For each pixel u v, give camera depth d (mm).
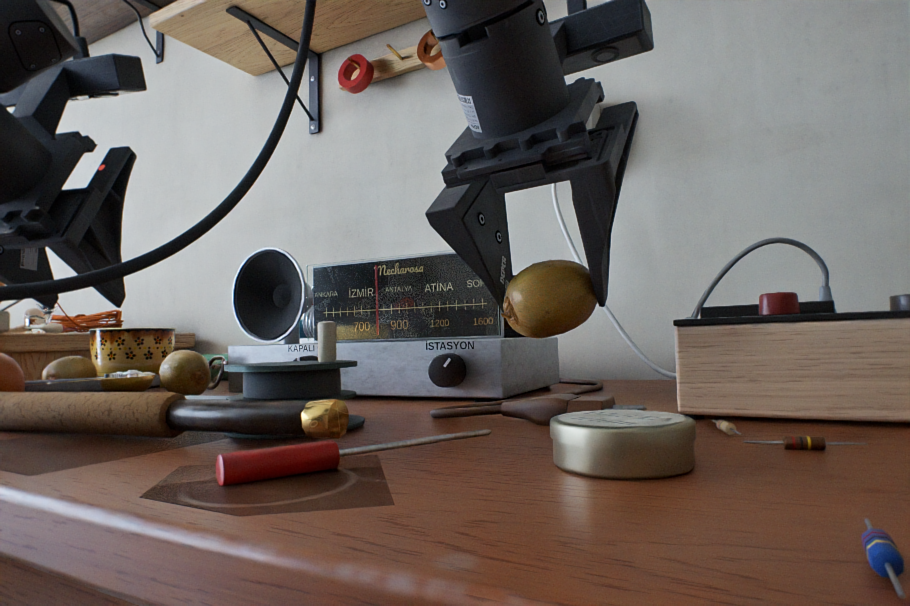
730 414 335
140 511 183
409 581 128
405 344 504
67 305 1297
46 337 839
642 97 694
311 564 142
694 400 345
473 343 476
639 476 206
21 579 262
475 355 475
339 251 913
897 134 569
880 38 579
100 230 441
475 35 291
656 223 681
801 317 316
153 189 1155
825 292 525
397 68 852
